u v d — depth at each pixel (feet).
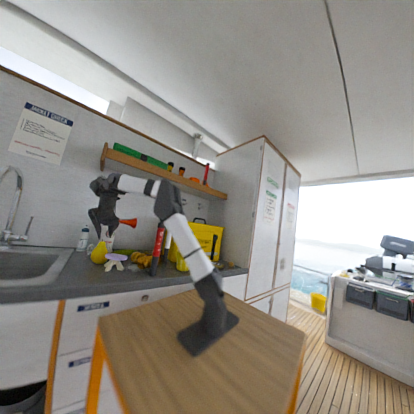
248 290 3.076
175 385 0.706
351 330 4.794
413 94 2.315
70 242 2.437
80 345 1.262
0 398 1.588
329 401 2.943
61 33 2.263
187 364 0.839
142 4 1.839
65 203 2.390
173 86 3.120
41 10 1.910
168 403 0.618
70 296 1.200
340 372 3.764
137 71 2.872
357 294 4.666
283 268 4.276
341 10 1.591
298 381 1.203
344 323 4.981
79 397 1.227
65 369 1.178
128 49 2.464
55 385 1.120
